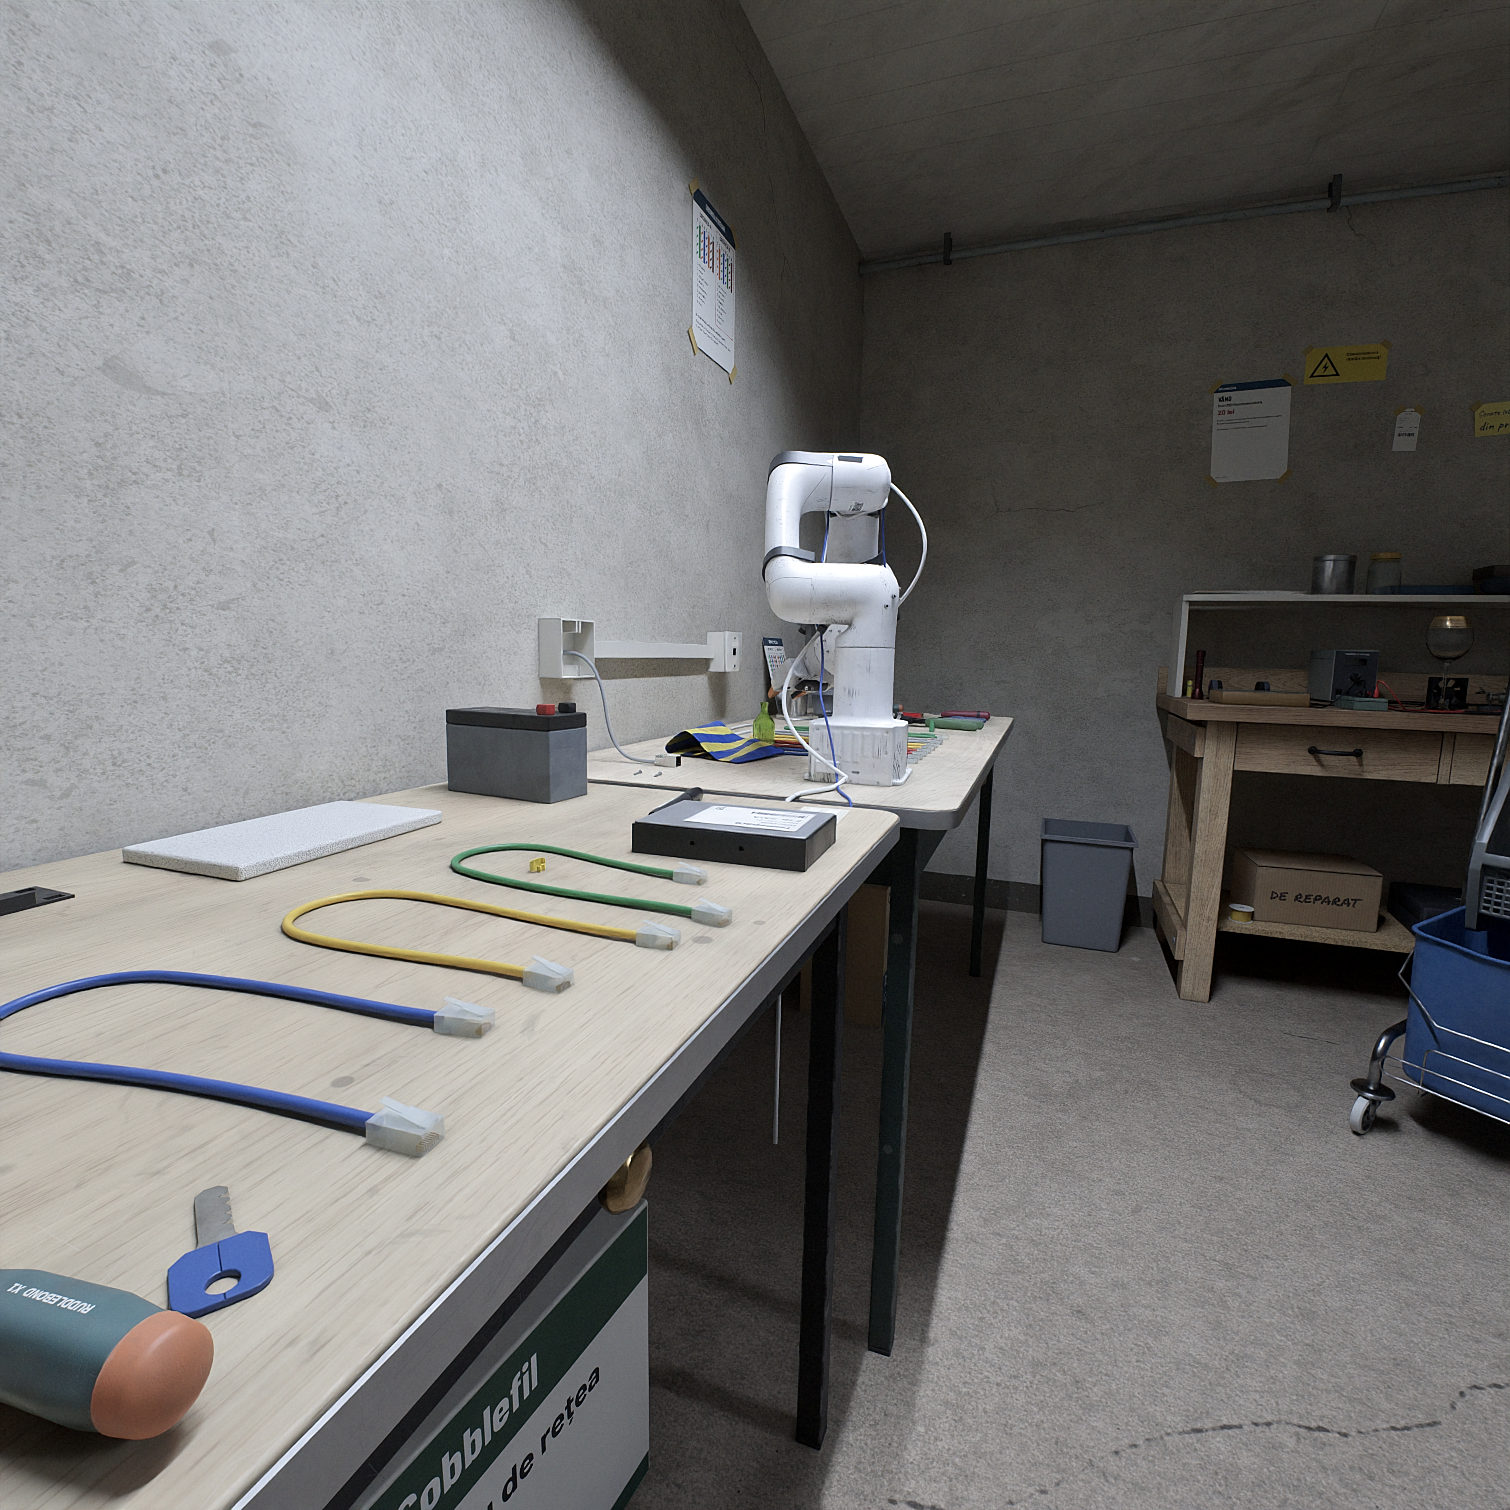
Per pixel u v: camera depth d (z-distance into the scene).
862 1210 1.232
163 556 0.623
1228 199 2.219
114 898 0.478
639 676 1.378
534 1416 0.633
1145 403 2.398
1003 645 2.638
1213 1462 0.829
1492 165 1.986
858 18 1.614
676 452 1.453
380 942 0.420
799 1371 0.841
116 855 0.576
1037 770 2.642
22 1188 0.220
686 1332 0.998
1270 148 1.981
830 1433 0.865
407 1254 0.203
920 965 2.230
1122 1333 1.001
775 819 0.633
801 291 2.058
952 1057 1.716
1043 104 1.859
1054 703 2.598
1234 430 2.316
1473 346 2.079
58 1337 0.146
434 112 0.851
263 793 0.721
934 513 2.673
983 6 1.571
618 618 1.298
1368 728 1.807
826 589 0.974
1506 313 2.042
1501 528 2.103
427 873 0.551
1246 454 2.311
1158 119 1.894
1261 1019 1.910
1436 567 2.169
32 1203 0.214
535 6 0.992
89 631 0.576
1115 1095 1.570
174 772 0.643
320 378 0.746
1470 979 1.305
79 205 0.546
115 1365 0.142
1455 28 1.549
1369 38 1.595
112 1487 0.140
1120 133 1.954
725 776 1.011
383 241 0.802
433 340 0.878
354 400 0.785
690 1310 1.033
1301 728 1.859
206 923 0.441
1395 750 1.791
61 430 0.549
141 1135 0.247
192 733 0.655
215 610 0.667
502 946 0.419
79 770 0.576
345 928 0.440
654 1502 0.786
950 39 1.664
